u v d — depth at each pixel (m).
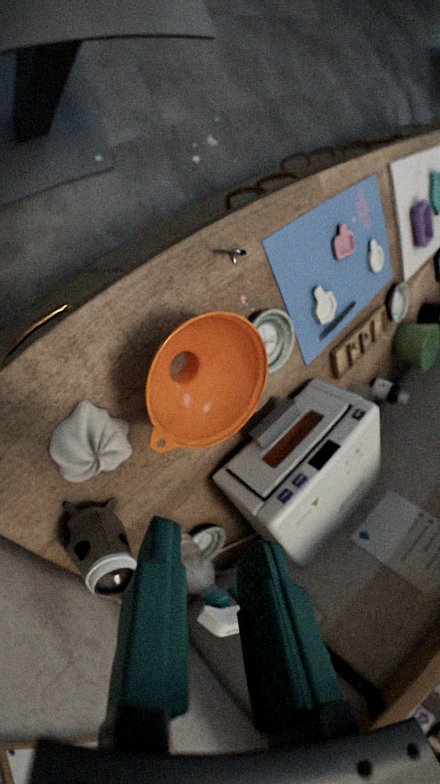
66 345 0.297
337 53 1.166
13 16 0.171
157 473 0.434
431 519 0.555
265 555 0.114
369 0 1.066
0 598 0.249
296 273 0.447
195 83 0.915
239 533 0.625
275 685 0.074
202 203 0.937
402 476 0.652
